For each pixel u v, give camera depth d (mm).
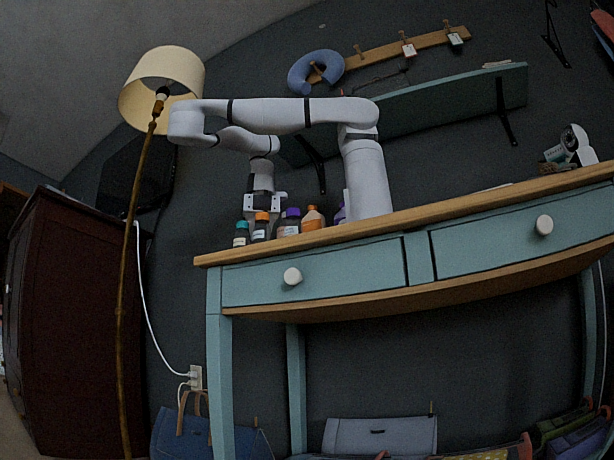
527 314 673
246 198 891
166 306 1385
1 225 4578
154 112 1020
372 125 710
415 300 577
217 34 1813
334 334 953
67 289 889
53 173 3141
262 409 978
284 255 646
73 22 1366
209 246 1351
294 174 1237
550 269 438
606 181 342
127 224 860
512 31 911
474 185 870
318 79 1327
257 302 638
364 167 652
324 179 1152
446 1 1135
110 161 2062
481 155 882
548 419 461
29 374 624
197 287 1314
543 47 817
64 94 2011
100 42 1638
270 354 1038
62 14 1247
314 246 609
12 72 1493
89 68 1839
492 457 358
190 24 1695
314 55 1276
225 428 584
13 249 1082
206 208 1441
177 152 1752
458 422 665
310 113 694
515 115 845
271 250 629
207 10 1608
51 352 749
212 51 1953
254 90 1568
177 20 1641
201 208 1460
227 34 1824
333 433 712
